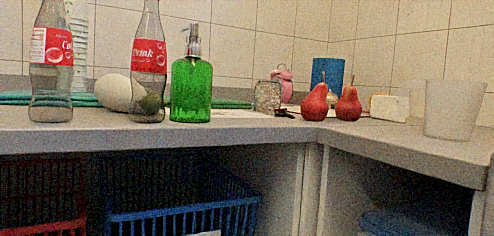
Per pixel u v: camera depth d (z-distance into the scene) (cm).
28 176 96.9
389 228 58.5
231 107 89.7
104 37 102.7
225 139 54.1
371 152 51.9
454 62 99.2
